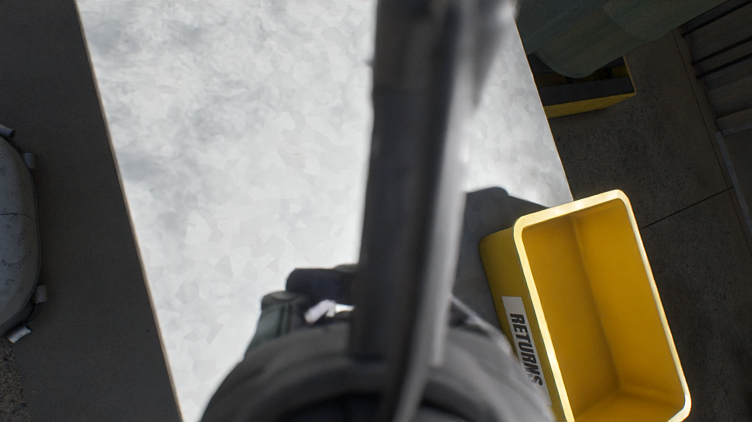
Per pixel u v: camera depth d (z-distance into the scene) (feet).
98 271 3.169
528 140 2.064
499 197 1.899
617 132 6.679
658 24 4.449
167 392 3.219
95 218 3.226
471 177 1.845
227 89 1.419
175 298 1.226
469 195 1.820
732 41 7.856
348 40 1.687
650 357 1.880
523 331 1.608
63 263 3.080
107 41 1.277
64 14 3.402
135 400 3.117
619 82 6.030
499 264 1.659
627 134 6.798
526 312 1.571
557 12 3.045
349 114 1.621
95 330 3.089
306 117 1.534
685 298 6.644
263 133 1.447
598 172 6.247
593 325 2.001
